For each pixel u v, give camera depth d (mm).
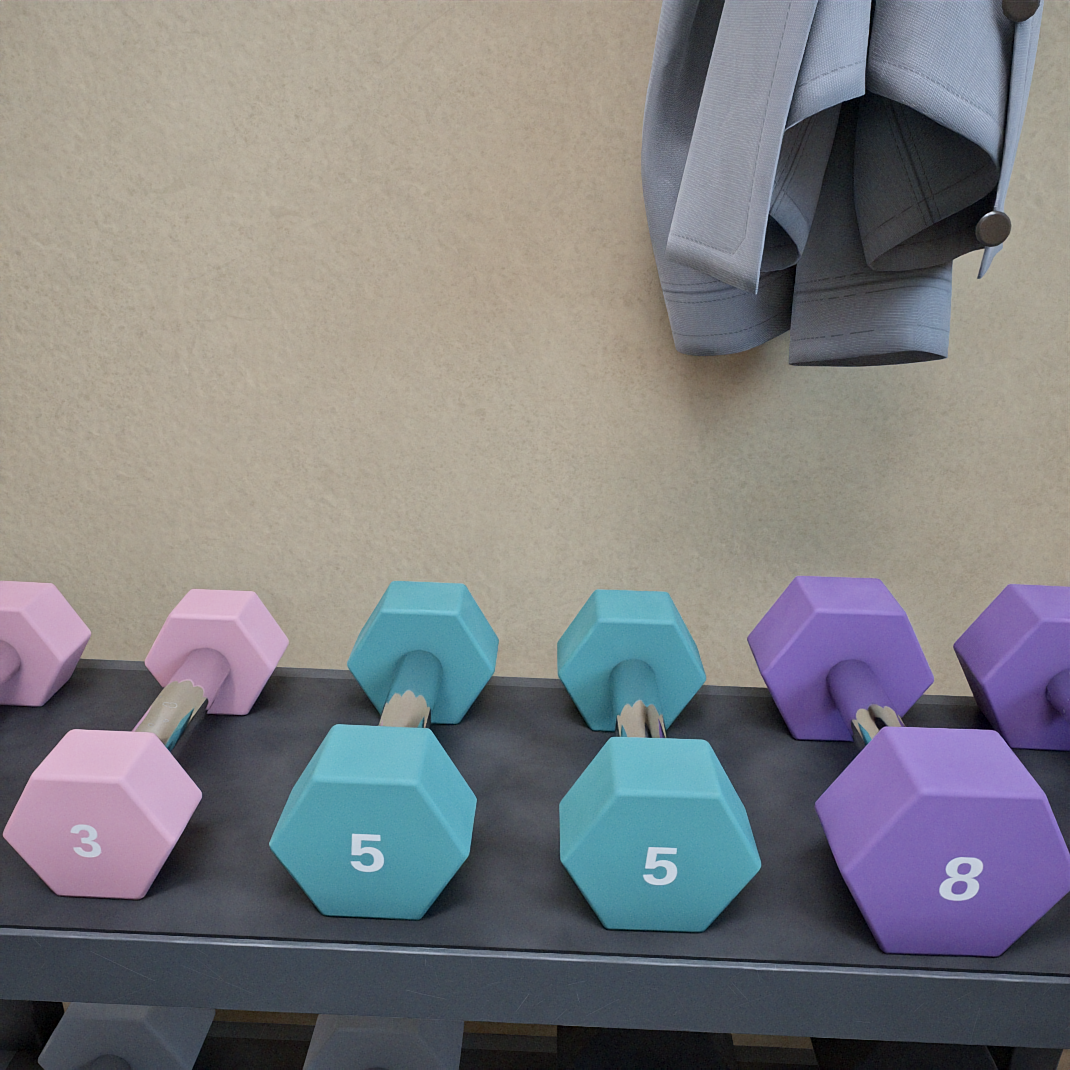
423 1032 702
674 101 570
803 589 605
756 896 484
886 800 430
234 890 476
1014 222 653
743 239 491
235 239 671
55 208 666
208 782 554
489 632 626
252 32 621
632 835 436
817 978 431
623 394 706
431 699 558
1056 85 620
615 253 667
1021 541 742
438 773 453
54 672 608
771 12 456
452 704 610
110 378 712
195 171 654
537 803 547
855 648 587
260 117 640
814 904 480
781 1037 951
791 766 588
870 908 439
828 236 593
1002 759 437
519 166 647
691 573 760
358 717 622
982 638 616
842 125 577
